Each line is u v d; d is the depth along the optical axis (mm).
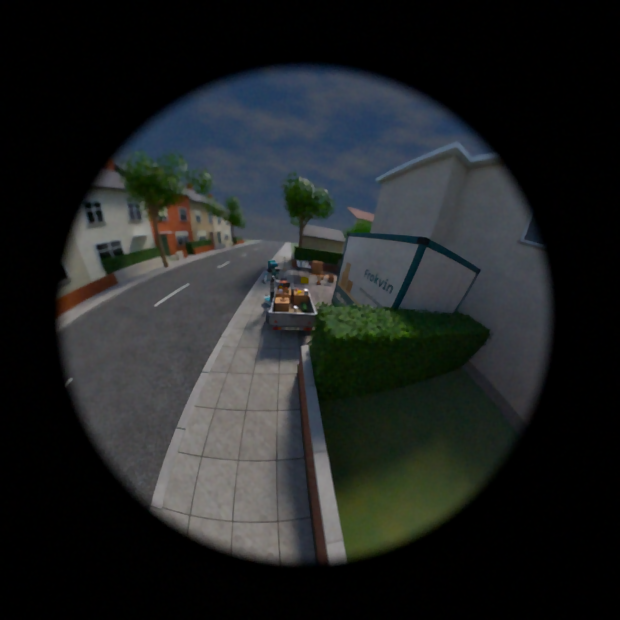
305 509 749
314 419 1105
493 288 1890
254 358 2329
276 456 1168
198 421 1282
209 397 1582
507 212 1235
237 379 1920
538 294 934
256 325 3147
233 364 2138
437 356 1672
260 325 3170
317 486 664
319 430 1024
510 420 1094
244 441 1239
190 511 506
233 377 1934
